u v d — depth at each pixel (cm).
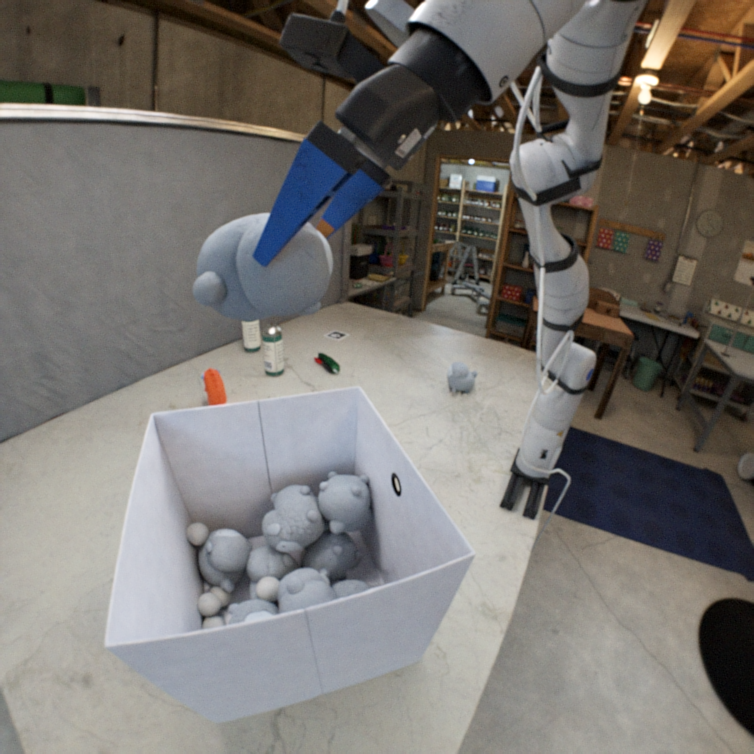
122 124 75.8
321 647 27.5
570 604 115.4
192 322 122.8
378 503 51.9
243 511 57.0
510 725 76.6
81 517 56.7
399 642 34.2
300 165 16.1
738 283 246.9
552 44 21.4
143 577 27.4
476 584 54.9
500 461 86.3
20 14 62.2
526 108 27.8
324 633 25.9
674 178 249.0
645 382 289.6
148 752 26.1
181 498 50.6
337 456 59.1
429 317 436.8
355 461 61.2
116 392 100.4
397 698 37.2
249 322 128.4
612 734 68.8
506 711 80.8
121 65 100.4
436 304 493.3
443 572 27.5
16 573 41.9
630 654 92.2
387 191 271.7
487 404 111.6
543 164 36.4
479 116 314.5
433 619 33.2
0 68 65.7
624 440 220.4
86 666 33.2
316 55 16.9
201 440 47.8
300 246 21.2
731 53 106.0
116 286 92.3
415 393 115.3
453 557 31.7
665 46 93.8
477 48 14.1
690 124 161.0
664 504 159.4
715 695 70.8
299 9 157.0
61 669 31.5
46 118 57.5
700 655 85.2
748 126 140.3
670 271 283.1
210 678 24.1
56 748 22.8
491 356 147.1
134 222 91.1
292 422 52.4
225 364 124.3
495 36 13.7
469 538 64.4
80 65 87.4
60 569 45.5
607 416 249.5
